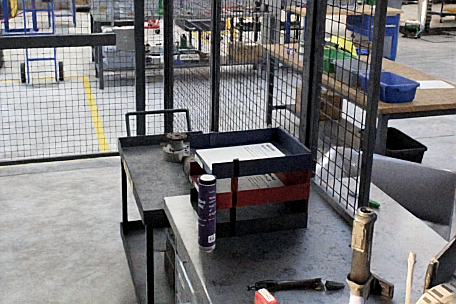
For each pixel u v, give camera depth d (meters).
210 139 2.030
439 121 6.096
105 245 3.593
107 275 3.280
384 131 3.835
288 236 1.864
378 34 1.716
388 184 3.037
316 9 2.100
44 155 5.014
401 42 10.571
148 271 2.499
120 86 7.281
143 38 4.670
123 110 6.307
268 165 1.825
